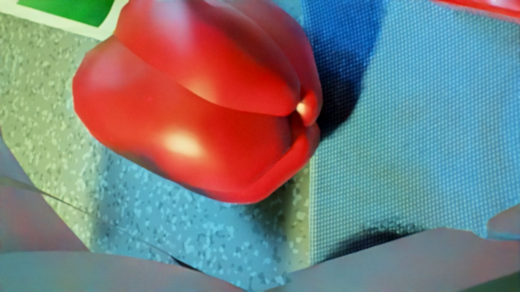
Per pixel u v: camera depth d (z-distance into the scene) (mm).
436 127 330
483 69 321
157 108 326
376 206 343
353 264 101
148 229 429
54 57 504
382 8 355
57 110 494
